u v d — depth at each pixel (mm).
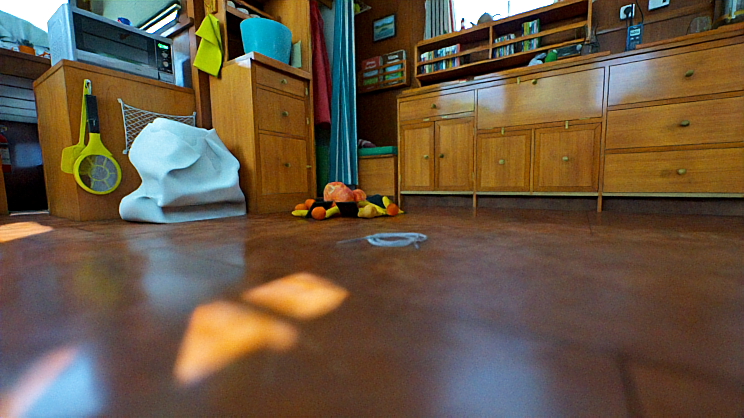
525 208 1893
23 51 2257
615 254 693
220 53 1736
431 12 2460
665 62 1456
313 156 2023
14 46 2216
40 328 363
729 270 562
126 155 1578
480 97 1929
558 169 1738
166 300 447
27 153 4286
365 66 2849
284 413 224
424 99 2133
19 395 247
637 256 673
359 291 475
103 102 1494
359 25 2917
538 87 1751
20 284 527
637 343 315
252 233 1047
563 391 244
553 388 248
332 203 1593
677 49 1430
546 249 752
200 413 225
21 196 4256
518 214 1554
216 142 1591
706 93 1392
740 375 261
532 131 1789
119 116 1548
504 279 525
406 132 2237
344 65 2274
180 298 454
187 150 1438
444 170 2106
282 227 1184
